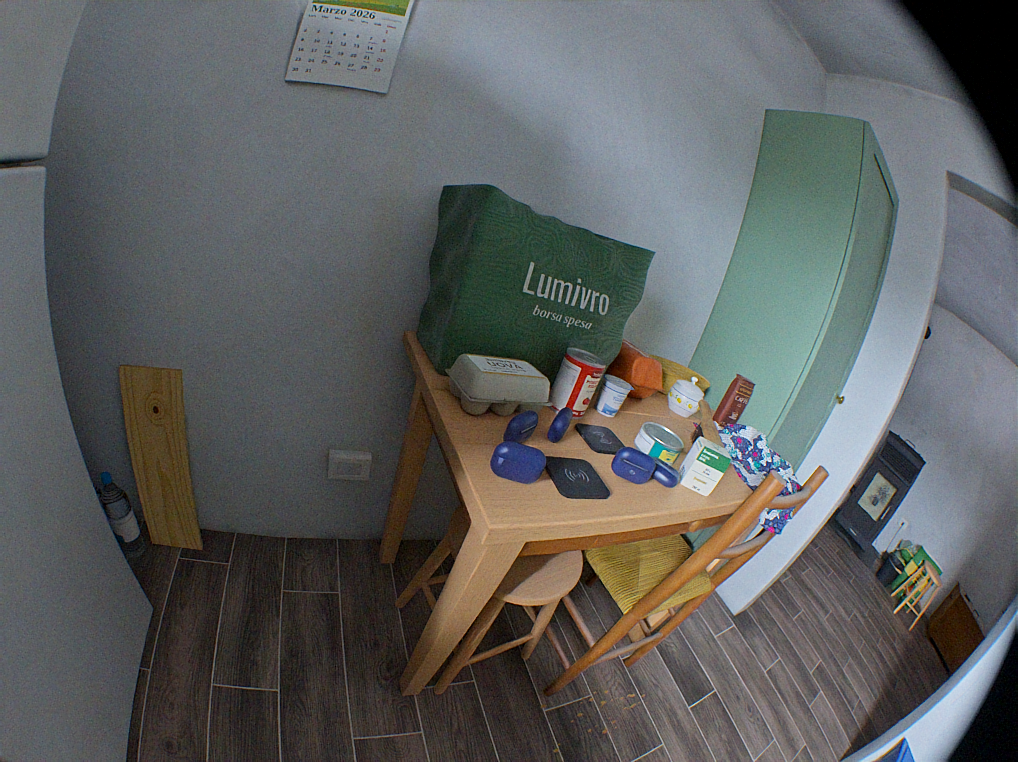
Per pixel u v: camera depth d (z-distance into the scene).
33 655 0.258
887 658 0.671
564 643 1.000
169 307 0.715
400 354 0.903
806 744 0.494
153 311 0.708
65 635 0.355
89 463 0.863
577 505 0.424
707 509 0.480
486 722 0.750
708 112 0.646
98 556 0.518
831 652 0.858
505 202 0.541
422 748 0.665
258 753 0.559
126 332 0.714
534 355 0.658
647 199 0.787
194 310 0.736
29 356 0.326
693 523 0.554
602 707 0.800
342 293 0.792
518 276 0.583
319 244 0.728
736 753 0.578
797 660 0.869
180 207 0.611
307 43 0.477
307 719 0.672
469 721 0.747
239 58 0.468
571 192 0.754
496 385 0.540
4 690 0.167
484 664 0.908
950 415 0.996
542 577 0.693
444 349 0.649
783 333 0.752
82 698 0.339
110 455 0.868
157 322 0.724
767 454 0.609
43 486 0.369
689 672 0.898
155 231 0.621
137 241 0.619
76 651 0.373
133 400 0.777
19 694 0.192
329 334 0.839
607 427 0.644
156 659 0.663
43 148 0.229
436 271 0.732
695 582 0.728
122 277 0.648
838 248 0.534
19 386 0.310
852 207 0.453
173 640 0.729
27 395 0.330
